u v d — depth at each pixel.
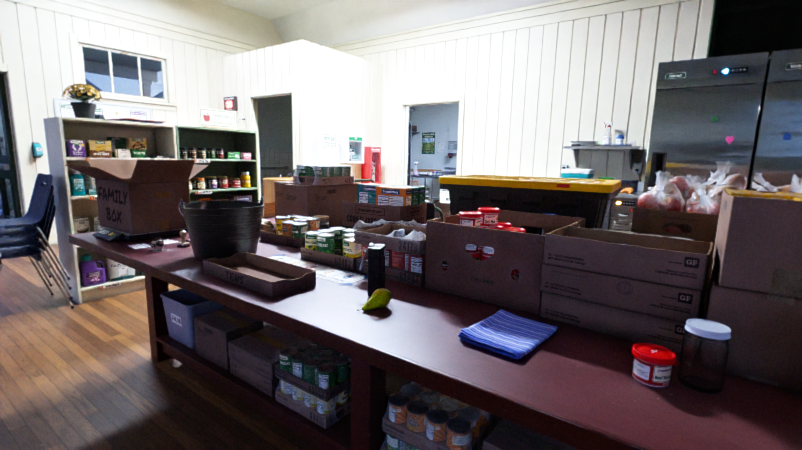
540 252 1.181
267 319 1.218
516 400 0.779
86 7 5.374
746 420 0.735
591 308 1.102
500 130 5.716
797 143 3.207
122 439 1.773
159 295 2.391
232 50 7.046
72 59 5.328
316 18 7.048
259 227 1.832
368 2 6.337
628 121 4.808
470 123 5.968
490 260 1.274
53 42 5.172
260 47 7.441
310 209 2.426
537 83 5.347
